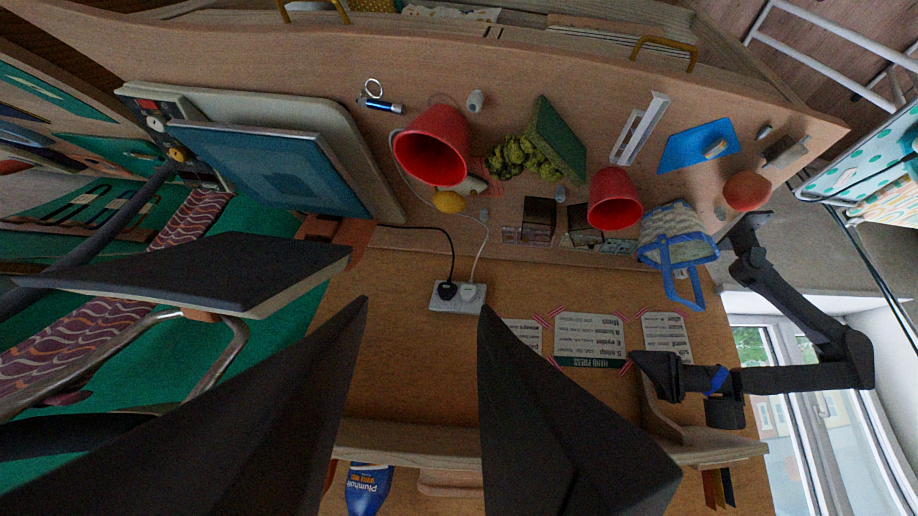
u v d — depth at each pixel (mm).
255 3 405
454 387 548
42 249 536
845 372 402
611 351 635
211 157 308
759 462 532
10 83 403
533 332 635
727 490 419
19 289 332
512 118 368
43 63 382
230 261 284
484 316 90
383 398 515
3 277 389
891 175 403
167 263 247
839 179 425
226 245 320
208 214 442
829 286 853
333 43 270
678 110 342
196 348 488
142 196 439
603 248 738
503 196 539
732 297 791
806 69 933
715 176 455
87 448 162
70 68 404
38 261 521
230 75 293
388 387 527
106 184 607
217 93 292
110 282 197
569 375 594
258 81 305
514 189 517
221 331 518
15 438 159
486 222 638
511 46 285
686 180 470
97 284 194
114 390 418
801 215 1049
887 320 902
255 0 404
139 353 458
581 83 316
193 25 248
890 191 429
